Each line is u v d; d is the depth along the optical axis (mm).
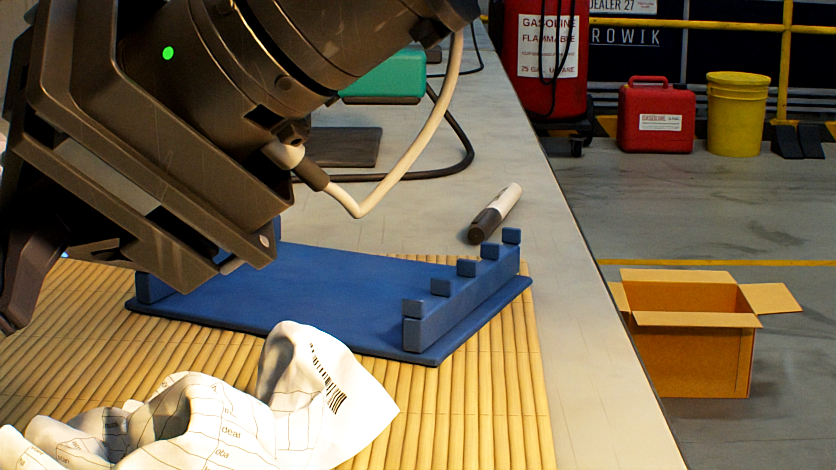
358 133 1176
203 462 407
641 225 4213
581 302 705
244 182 371
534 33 5112
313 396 480
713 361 2700
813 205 4525
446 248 812
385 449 506
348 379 498
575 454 508
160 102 345
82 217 406
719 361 2699
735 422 2594
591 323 669
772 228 4189
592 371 600
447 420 535
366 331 628
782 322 3229
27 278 369
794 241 4026
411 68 1093
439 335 614
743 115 5317
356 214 406
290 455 461
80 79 339
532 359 608
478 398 560
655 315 2640
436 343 612
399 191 969
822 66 7111
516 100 1417
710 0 7007
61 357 601
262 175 404
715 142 5423
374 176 999
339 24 338
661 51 7101
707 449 2464
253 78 347
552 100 5136
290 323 514
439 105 402
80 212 399
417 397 560
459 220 883
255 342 628
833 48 7078
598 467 496
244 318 645
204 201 374
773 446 2470
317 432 469
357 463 493
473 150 1099
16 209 391
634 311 2672
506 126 1252
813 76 7130
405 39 352
